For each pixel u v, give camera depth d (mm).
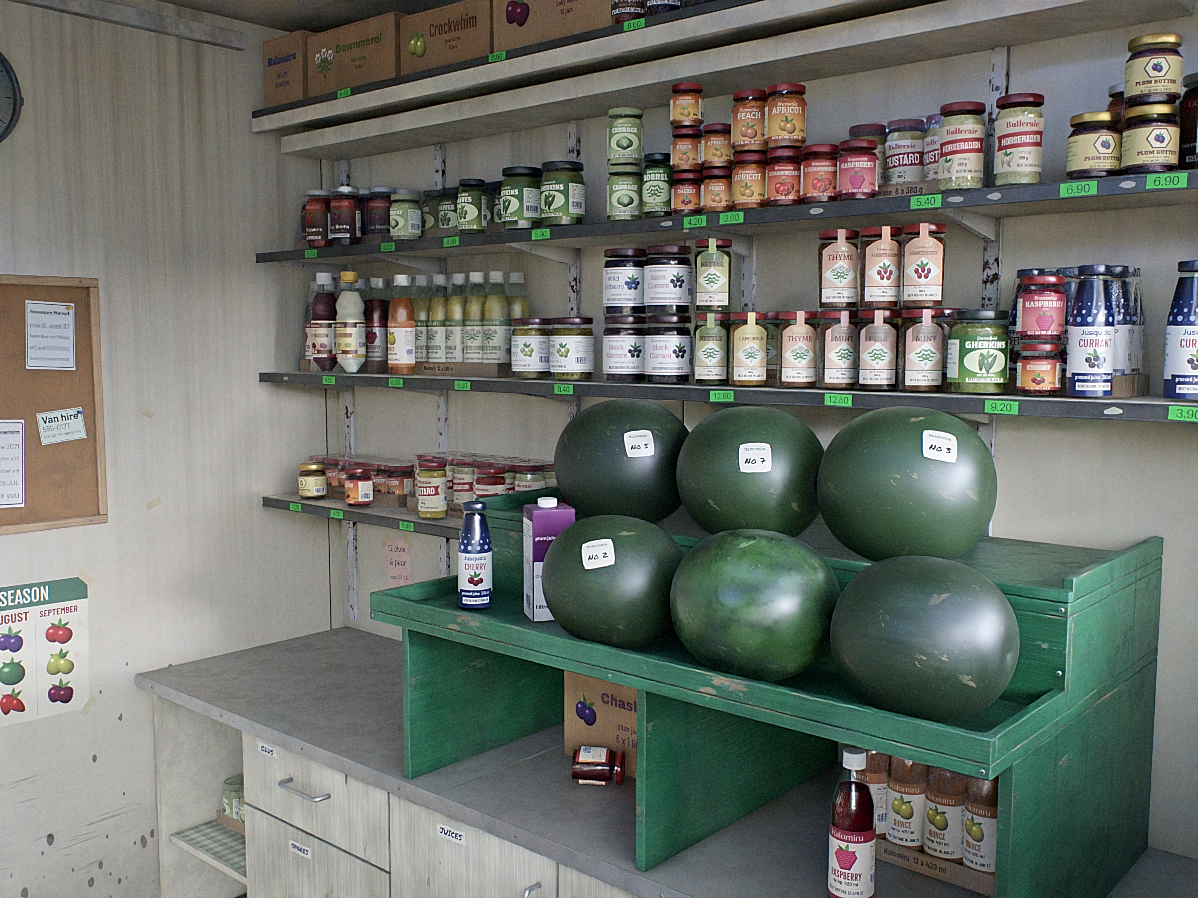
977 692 1307
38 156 2451
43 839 2557
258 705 2447
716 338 1968
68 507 2539
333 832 2222
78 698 2596
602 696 2080
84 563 2586
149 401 2678
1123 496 1762
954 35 1757
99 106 2543
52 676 2547
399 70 2492
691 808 1758
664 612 1645
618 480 1882
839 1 1739
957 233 1906
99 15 2504
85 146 2526
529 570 1880
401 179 2844
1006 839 1305
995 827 1609
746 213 1878
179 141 2692
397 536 2959
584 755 1994
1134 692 1646
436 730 2071
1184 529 1708
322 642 2959
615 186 2084
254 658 2809
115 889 2695
